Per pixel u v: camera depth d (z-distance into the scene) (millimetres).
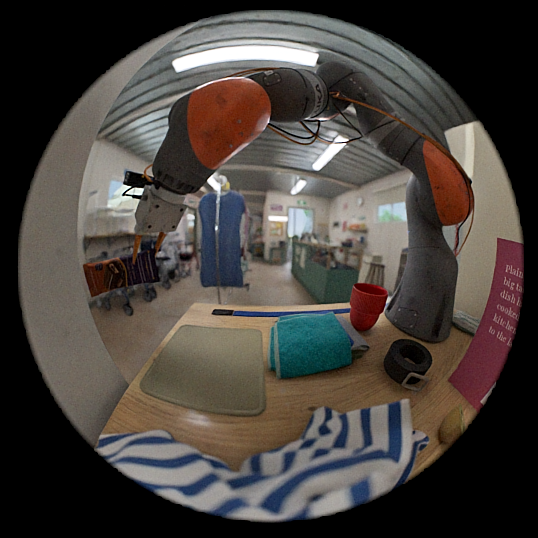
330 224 5267
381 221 2743
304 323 266
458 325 170
